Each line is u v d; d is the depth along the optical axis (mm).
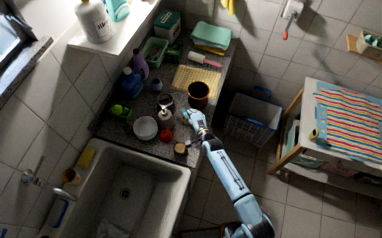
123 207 1238
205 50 1450
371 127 1334
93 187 1102
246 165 1959
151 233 1008
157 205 1115
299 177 1905
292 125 1950
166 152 1093
